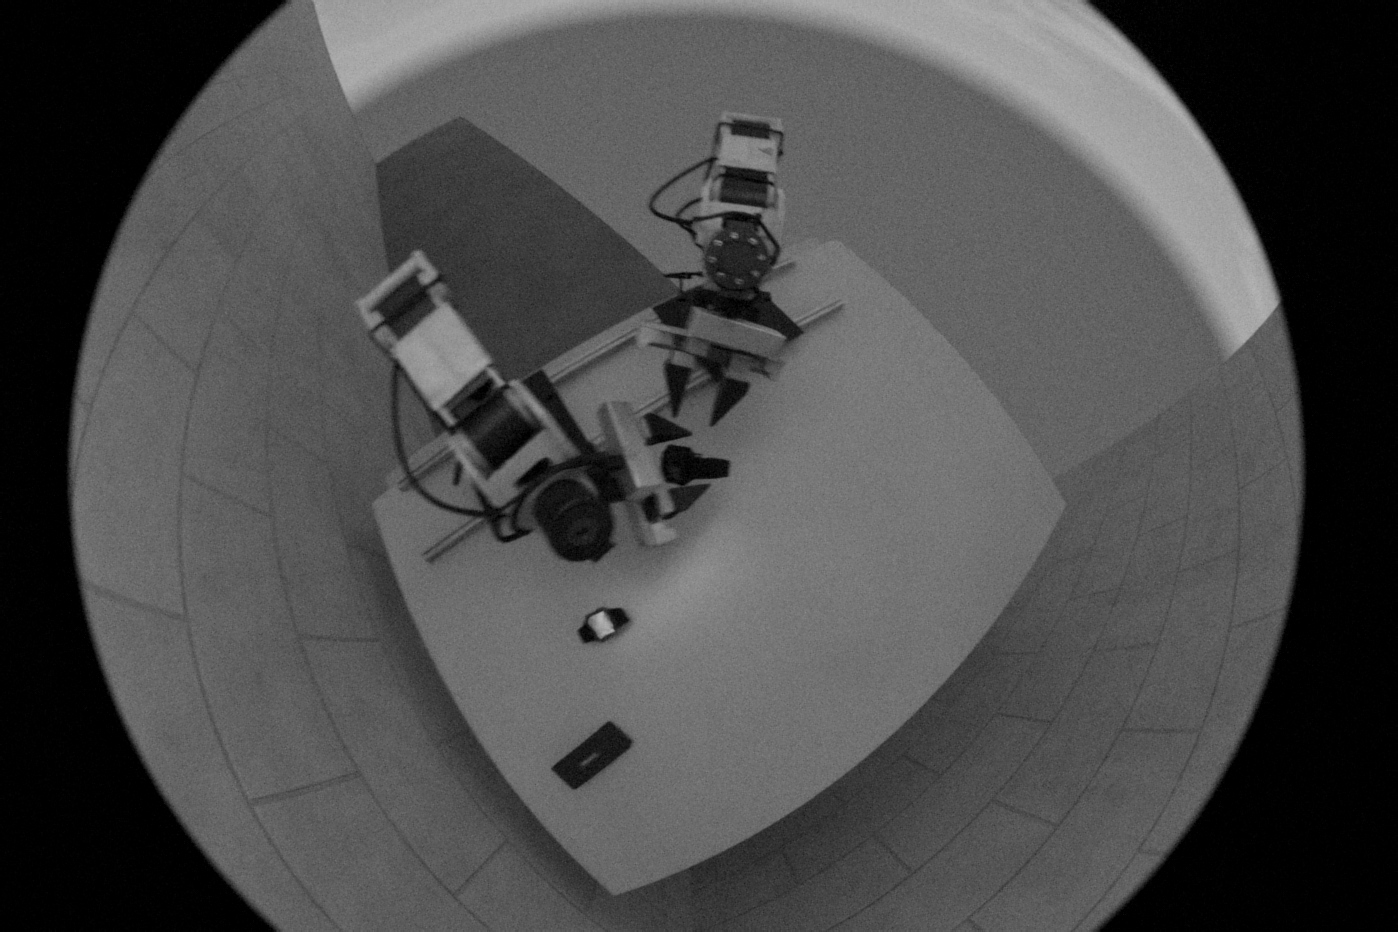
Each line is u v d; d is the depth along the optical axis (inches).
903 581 23.27
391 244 82.92
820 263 32.74
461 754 19.76
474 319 69.79
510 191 87.35
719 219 13.39
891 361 29.03
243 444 13.93
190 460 8.43
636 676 21.49
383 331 10.66
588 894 16.17
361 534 25.35
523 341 67.38
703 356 16.16
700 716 20.66
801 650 21.98
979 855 11.52
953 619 22.21
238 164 10.52
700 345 15.94
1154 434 27.53
